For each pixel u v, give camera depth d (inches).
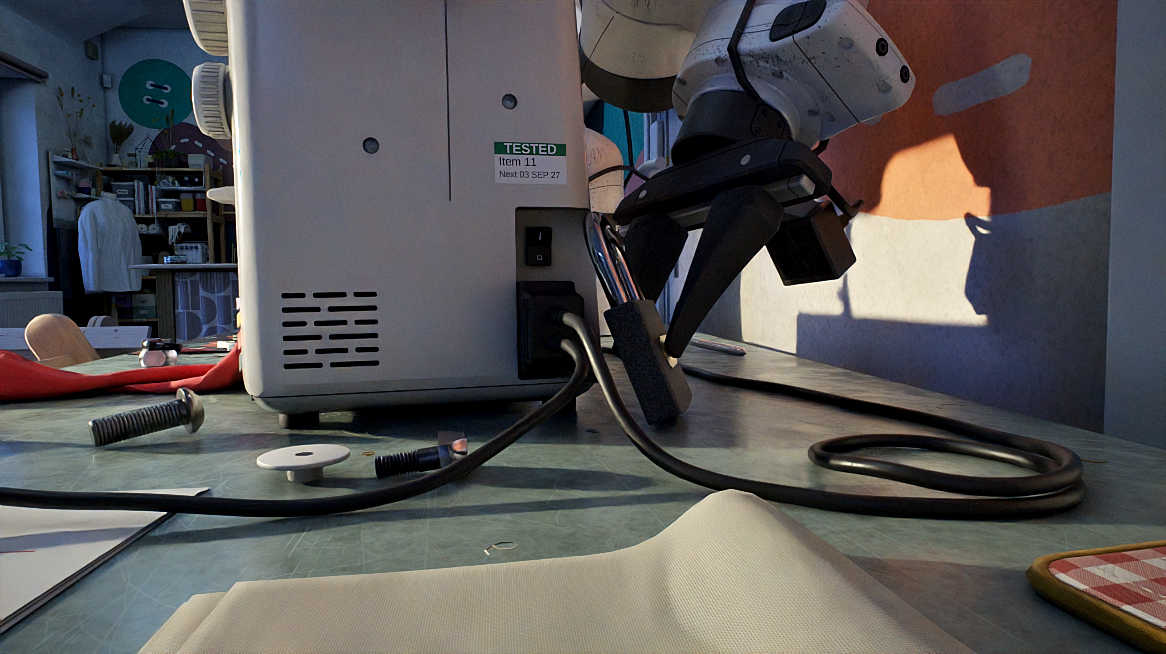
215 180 252.25
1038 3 15.44
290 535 7.70
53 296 206.80
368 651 4.97
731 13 15.48
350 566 6.85
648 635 5.10
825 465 9.24
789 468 10.09
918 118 19.73
